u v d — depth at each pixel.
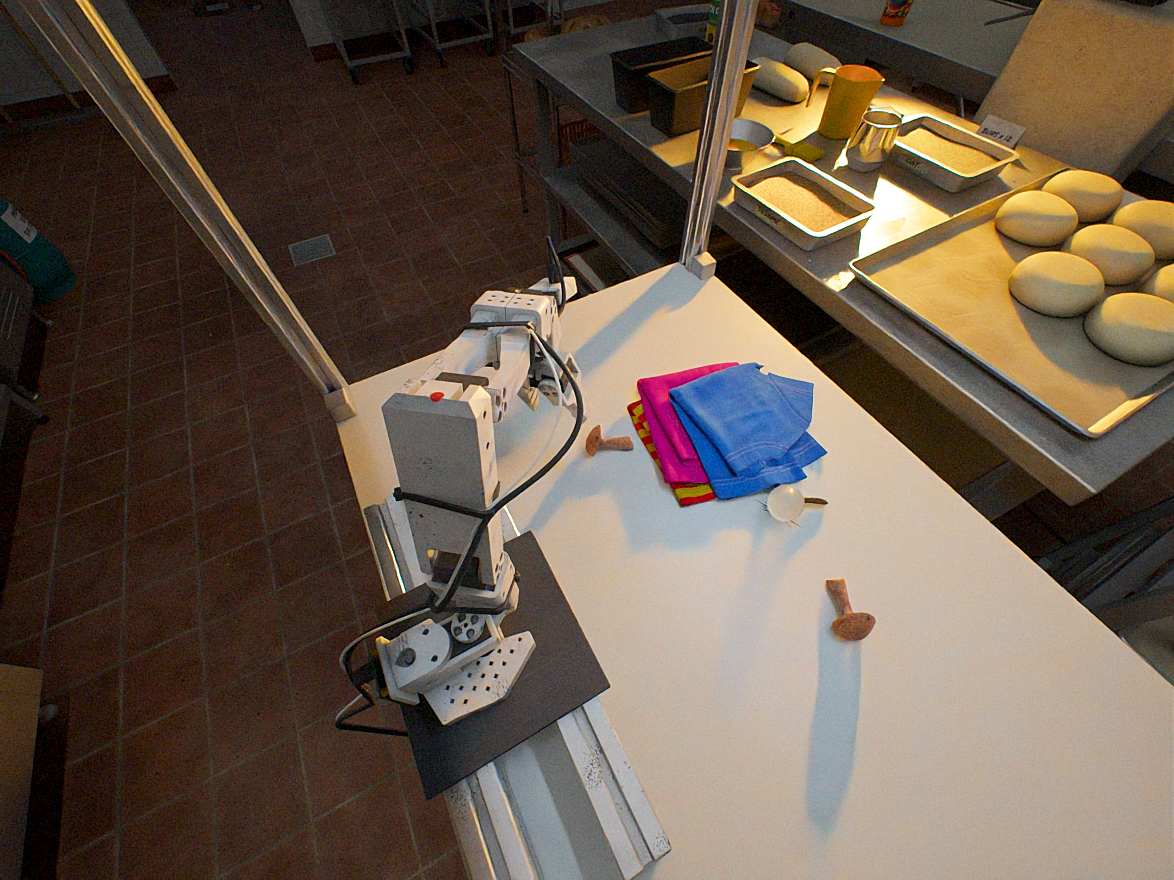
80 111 3.248
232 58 3.881
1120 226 0.789
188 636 1.324
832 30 1.453
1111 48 0.900
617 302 0.729
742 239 0.896
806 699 0.422
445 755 0.366
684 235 0.739
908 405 1.063
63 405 1.814
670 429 0.561
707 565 0.493
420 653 0.340
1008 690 0.423
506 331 0.330
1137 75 0.886
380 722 1.196
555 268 0.443
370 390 0.639
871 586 0.477
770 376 0.631
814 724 0.411
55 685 1.261
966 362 0.669
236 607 1.367
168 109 3.339
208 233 0.420
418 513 0.287
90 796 1.124
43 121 3.264
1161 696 0.417
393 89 3.448
